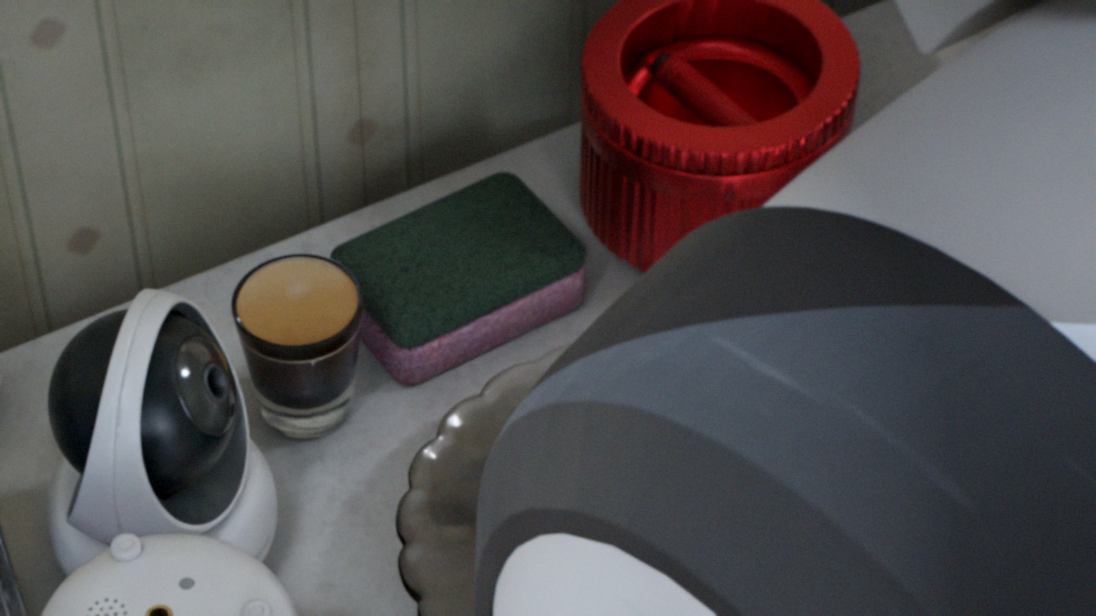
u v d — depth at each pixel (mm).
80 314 1105
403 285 1035
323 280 1000
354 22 1056
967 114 269
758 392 245
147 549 844
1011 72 272
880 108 1119
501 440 280
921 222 257
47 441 1040
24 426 1047
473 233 1050
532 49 1112
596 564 258
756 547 240
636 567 253
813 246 256
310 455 1023
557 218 1052
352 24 1056
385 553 989
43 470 1031
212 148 1070
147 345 898
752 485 241
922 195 260
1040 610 230
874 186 266
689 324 257
